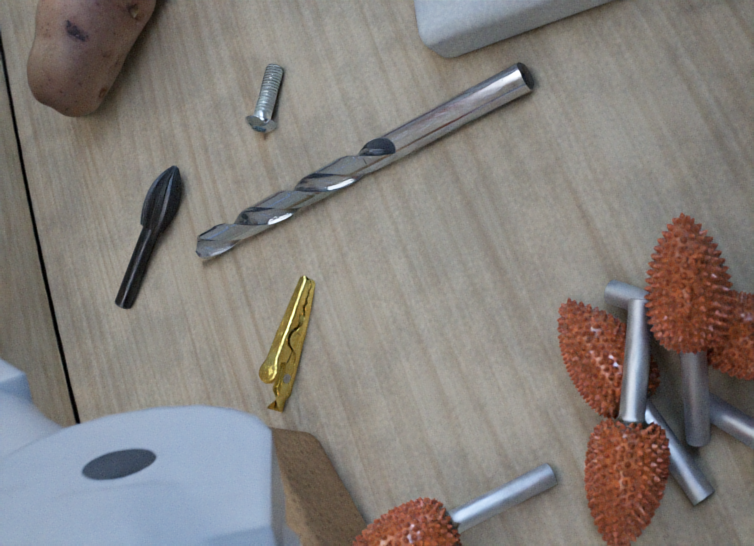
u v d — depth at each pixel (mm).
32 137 439
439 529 282
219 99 388
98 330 397
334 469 330
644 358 267
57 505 52
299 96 369
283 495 58
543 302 309
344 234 349
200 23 401
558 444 299
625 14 313
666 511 279
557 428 300
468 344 319
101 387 391
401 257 336
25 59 452
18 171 432
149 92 407
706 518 273
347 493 325
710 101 295
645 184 300
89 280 404
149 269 389
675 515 278
